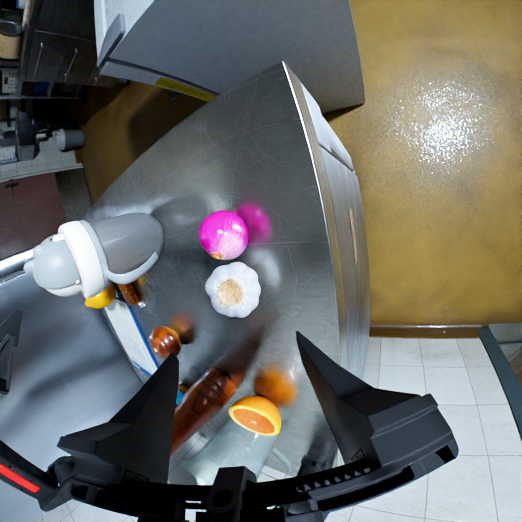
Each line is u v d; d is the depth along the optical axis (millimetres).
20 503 223
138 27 180
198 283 250
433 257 752
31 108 1671
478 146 472
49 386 441
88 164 2047
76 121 1910
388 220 814
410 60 464
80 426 491
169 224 237
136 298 363
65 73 755
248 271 178
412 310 888
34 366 416
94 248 164
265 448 378
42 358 442
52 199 1858
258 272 196
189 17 192
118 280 176
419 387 602
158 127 1266
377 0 373
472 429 353
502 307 600
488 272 612
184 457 593
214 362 311
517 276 523
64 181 1959
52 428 410
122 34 183
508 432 268
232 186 174
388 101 601
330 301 168
